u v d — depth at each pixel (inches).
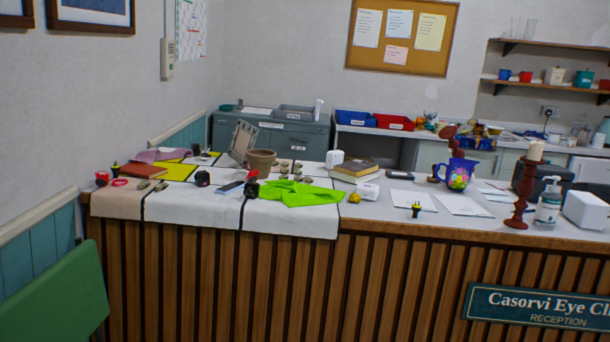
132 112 68.35
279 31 131.79
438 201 62.45
